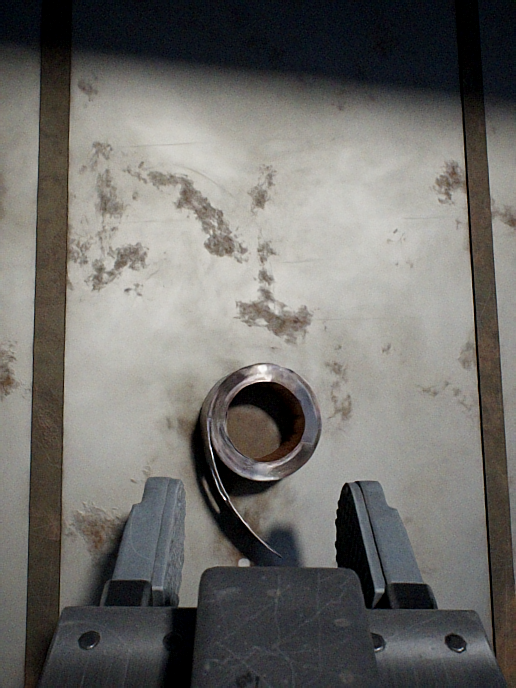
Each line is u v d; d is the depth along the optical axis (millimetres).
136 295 246
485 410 275
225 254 257
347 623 104
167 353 246
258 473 224
